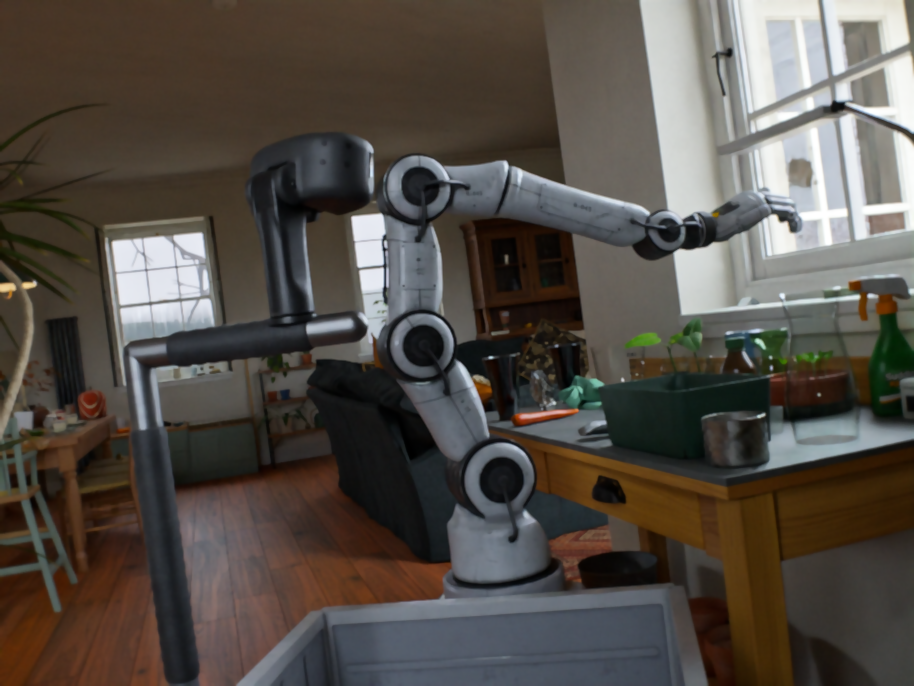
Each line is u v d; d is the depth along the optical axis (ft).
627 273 7.831
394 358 4.377
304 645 4.038
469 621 4.202
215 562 15.175
